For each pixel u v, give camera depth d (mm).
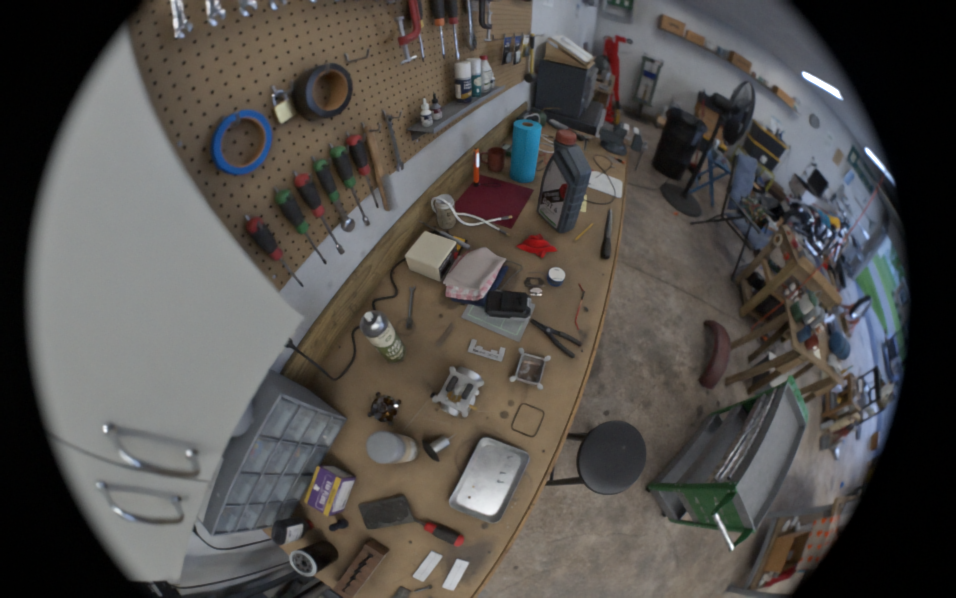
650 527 1015
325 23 282
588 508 1157
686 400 1422
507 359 741
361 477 577
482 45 744
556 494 1225
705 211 2451
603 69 2285
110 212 69
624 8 2296
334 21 293
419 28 418
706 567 692
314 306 665
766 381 1145
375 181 663
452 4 464
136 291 112
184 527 138
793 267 1050
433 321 807
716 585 537
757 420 729
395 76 522
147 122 70
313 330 666
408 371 730
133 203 89
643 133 3491
